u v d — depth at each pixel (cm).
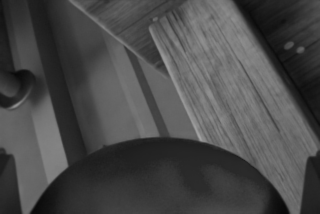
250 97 42.6
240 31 45.8
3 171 12.1
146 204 11.0
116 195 11.2
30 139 75.5
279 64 47.4
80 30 80.2
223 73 44.8
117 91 71.4
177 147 12.2
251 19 51.7
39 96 73.9
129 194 11.1
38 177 71.8
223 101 43.6
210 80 45.1
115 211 11.0
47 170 67.4
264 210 11.7
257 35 46.8
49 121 70.9
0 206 11.8
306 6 49.8
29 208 70.2
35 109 73.2
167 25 50.0
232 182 11.7
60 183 12.1
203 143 12.7
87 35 78.9
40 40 80.1
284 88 41.5
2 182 12.0
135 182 11.3
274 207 12.0
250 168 12.5
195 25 48.4
